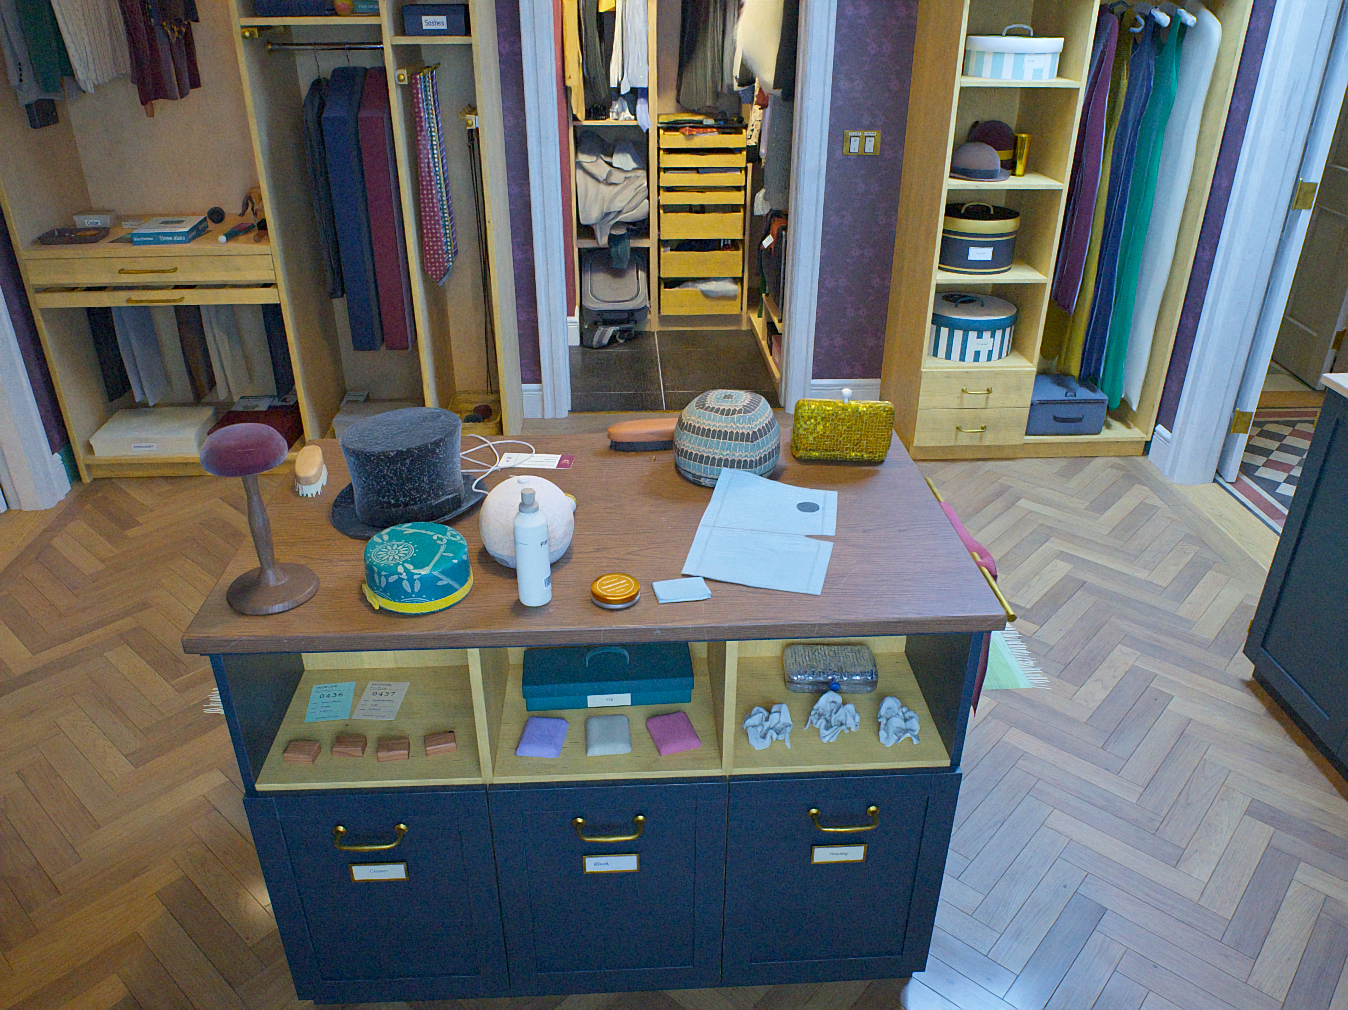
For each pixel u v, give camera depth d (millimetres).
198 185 3920
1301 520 2532
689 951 1834
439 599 1481
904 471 1918
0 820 2316
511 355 4022
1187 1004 1916
